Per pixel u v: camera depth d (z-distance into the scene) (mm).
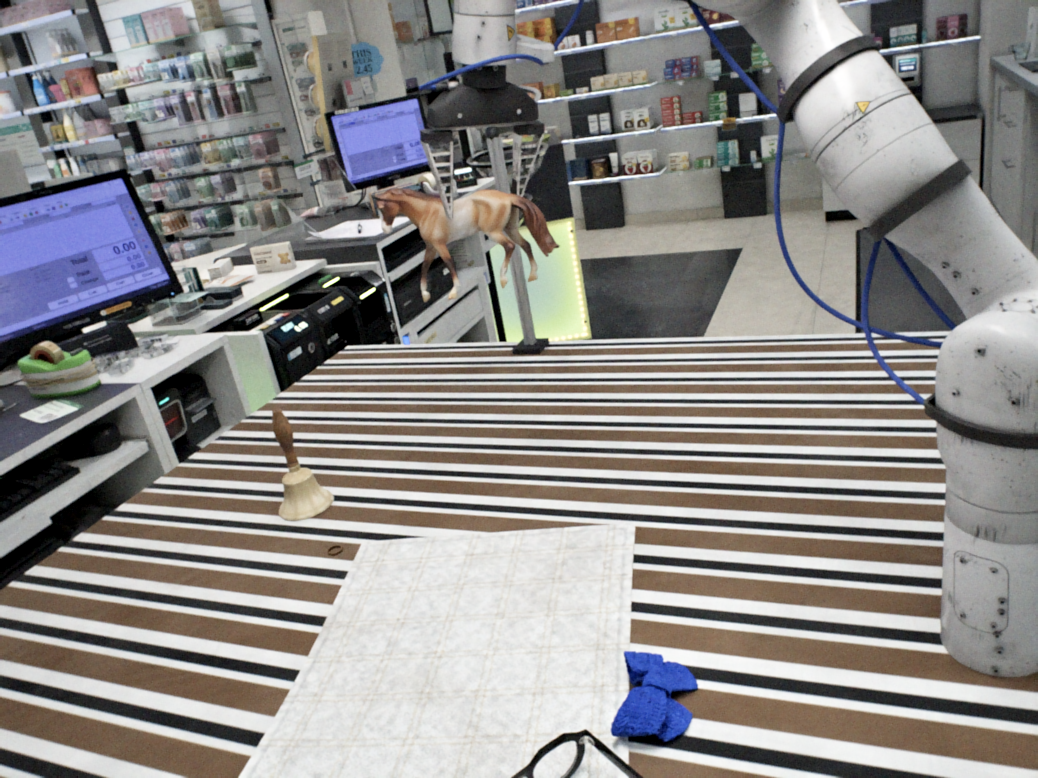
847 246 4923
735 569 925
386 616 948
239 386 1755
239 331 1962
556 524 1072
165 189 6032
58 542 1349
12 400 1547
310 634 947
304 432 1491
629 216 6365
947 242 669
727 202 5994
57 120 6334
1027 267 650
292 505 1201
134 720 862
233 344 1900
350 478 1292
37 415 1439
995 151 4769
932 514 955
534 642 865
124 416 1538
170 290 1890
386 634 918
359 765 751
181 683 905
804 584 882
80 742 844
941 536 916
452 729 773
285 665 904
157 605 1055
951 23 4936
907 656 764
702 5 721
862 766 665
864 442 1129
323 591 1022
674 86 5858
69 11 5575
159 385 1714
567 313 3992
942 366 658
